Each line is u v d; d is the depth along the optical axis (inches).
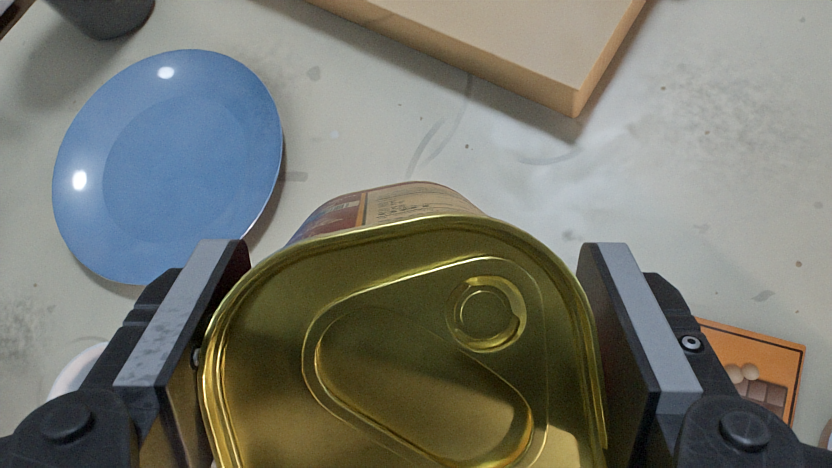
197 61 18.75
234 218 17.15
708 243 14.76
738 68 15.81
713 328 13.82
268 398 3.49
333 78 18.24
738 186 14.99
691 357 3.33
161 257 17.31
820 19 15.73
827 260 14.13
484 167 16.48
